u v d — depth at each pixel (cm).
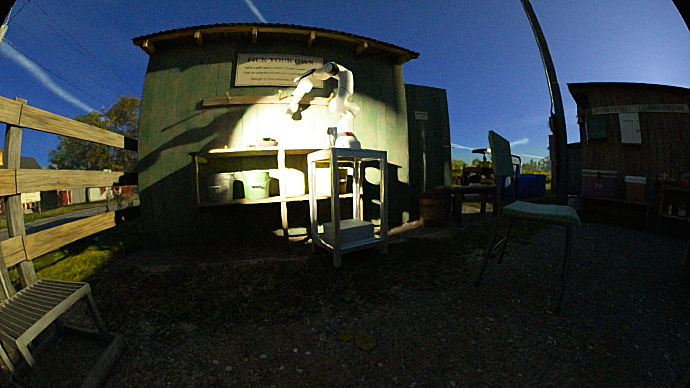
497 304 74.9
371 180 229.1
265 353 58.3
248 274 120.1
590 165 185.9
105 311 53.1
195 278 108.2
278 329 72.3
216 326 68.9
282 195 162.4
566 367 29.1
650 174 80.8
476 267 116.6
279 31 160.2
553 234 154.7
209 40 153.0
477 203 413.8
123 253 127.0
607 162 154.8
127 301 67.8
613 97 145.0
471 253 140.6
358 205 176.1
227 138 171.6
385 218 147.6
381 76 219.2
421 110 275.5
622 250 76.2
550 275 85.3
